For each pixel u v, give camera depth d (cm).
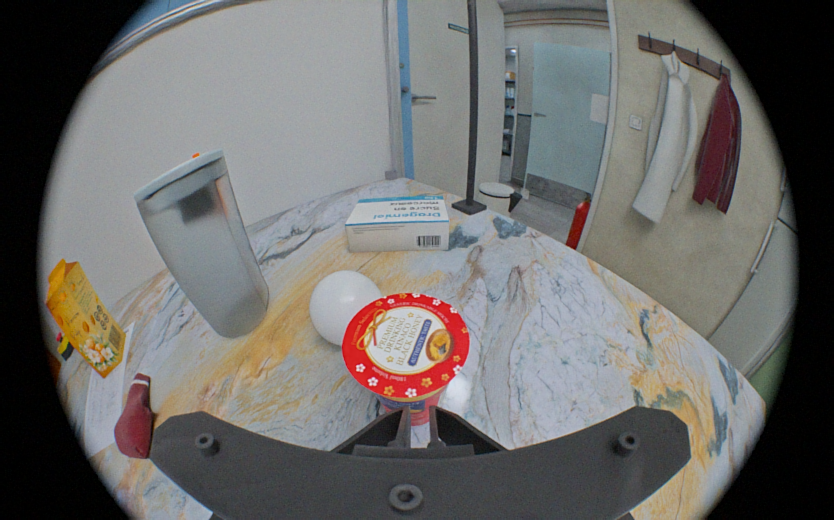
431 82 109.0
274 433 15.5
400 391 9.9
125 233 25.7
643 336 21.1
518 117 248.6
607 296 28.0
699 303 69.2
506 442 15.4
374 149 65.7
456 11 83.4
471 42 28.8
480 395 19.4
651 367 17.3
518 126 255.8
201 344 22.5
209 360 20.7
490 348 23.6
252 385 19.3
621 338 21.8
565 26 123.7
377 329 12.9
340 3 31.8
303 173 56.3
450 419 7.9
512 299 29.2
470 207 49.8
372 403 19.1
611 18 42.3
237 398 17.6
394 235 37.0
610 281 30.5
